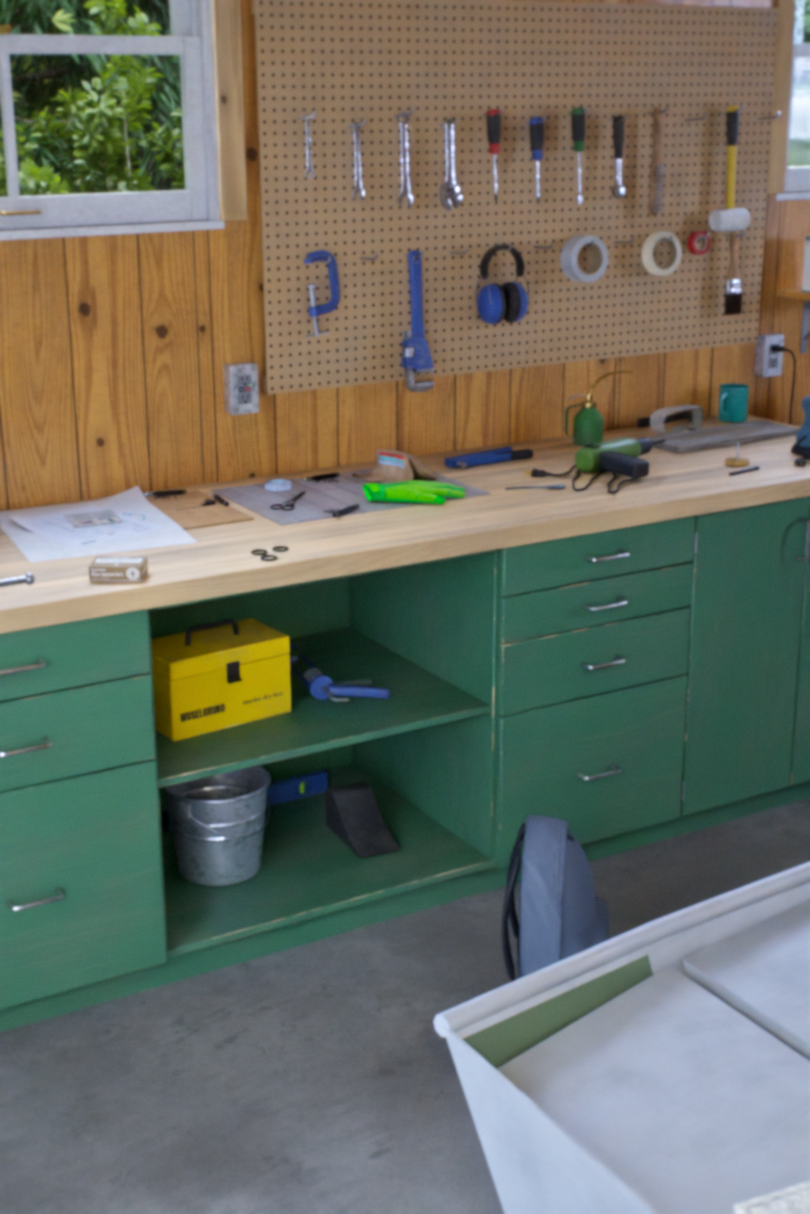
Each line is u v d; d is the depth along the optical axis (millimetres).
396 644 3948
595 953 1663
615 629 3707
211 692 3452
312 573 3236
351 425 4004
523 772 3679
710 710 3930
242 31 3602
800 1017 1619
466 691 3698
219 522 3485
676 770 3924
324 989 3400
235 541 3354
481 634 3603
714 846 4028
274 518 3521
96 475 3699
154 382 3712
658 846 4030
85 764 3113
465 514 3556
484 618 3581
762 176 4425
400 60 3786
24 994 3176
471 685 3675
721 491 3746
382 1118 2975
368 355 3947
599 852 3960
